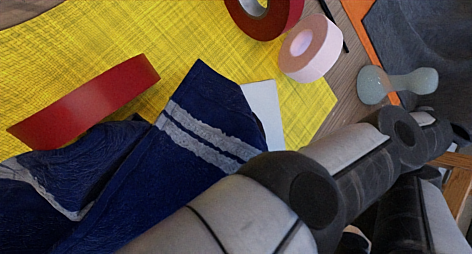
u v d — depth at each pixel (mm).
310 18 262
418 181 97
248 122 229
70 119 121
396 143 79
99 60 196
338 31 246
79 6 187
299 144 318
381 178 71
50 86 180
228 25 254
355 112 379
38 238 172
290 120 308
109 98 127
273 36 227
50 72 180
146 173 172
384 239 70
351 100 372
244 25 247
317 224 53
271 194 53
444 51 469
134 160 168
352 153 70
